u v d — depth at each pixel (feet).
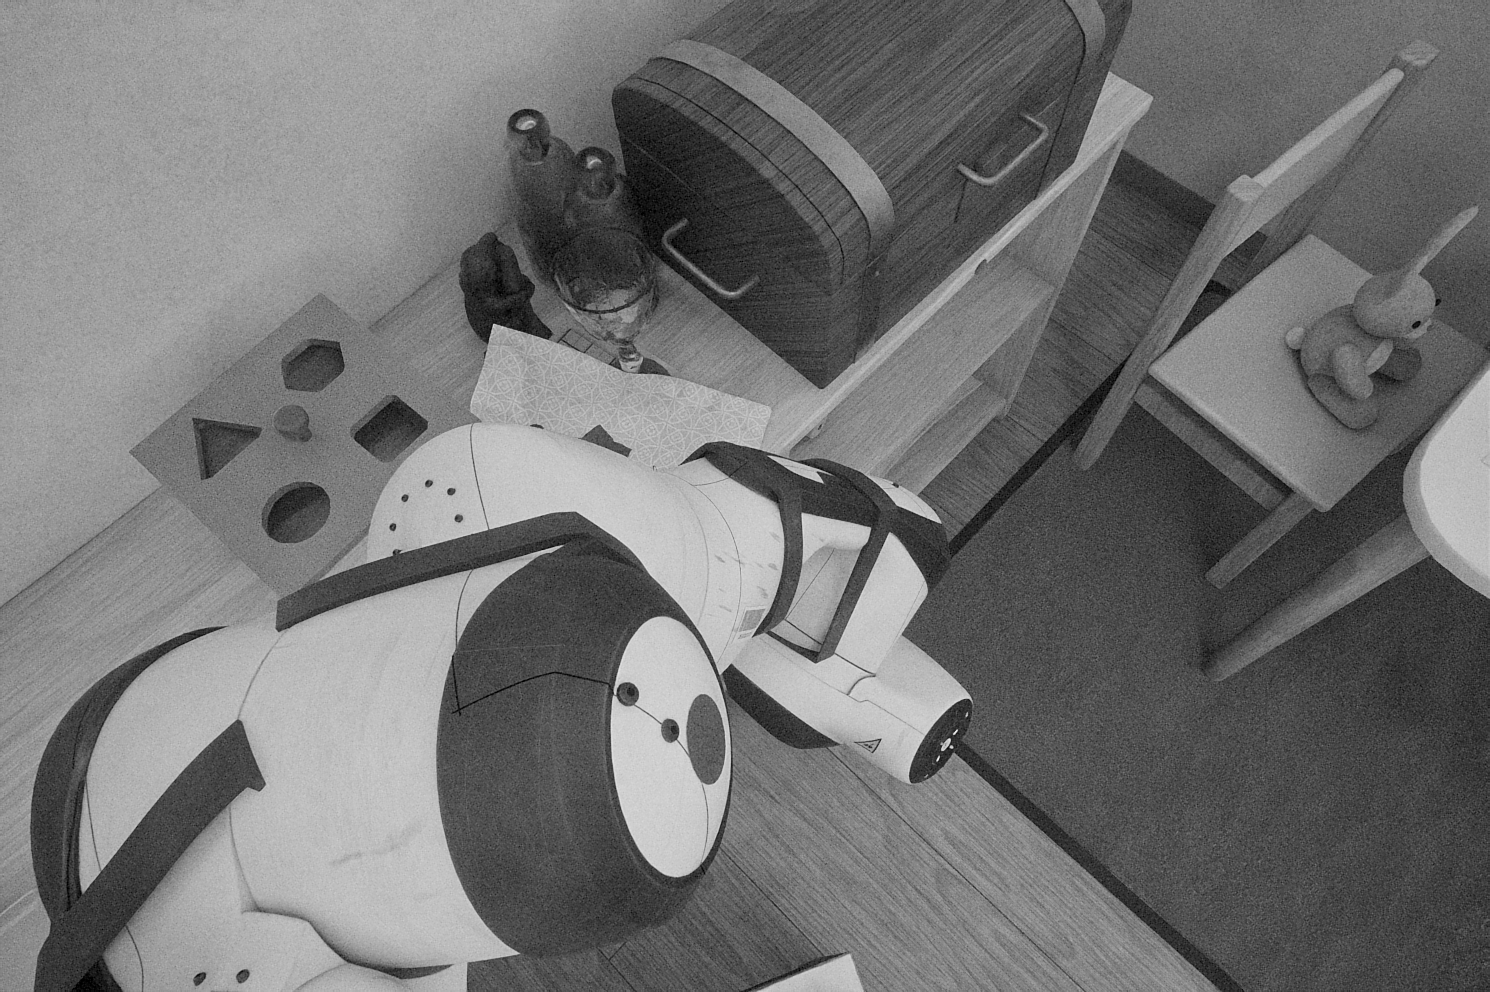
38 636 2.500
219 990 0.792
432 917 0.800
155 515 2.630
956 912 3.957
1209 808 4.070
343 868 0.797
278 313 2.591
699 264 2.735
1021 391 4.940
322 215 2.494
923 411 3.716
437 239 2.841
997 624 4.430
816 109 2.243
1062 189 3.010
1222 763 4.142
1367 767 4.113
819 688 2.032
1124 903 3.942
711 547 1.389
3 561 2.463
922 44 2.324
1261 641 3.797
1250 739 4.178
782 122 2.222
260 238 2.403
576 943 0.807
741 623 1.476
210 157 2.175
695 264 2.545
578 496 1.147
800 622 2.033
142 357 2.374
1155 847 4.016
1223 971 3.833
